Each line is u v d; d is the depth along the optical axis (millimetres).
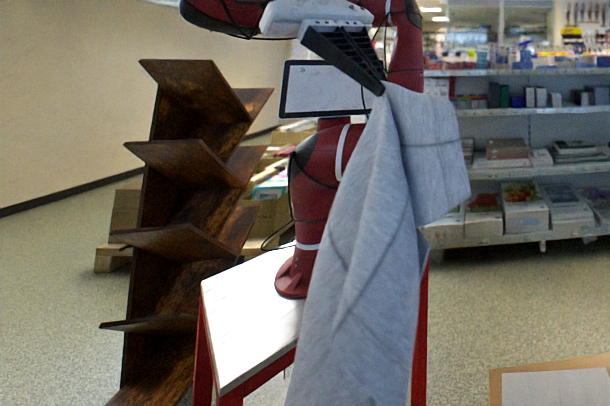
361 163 257
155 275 966
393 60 695
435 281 1390
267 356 419
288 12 266
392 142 245
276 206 1562
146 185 946
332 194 625
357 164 256
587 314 1189
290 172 568
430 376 938
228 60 3616
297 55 4763
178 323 883
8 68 1766
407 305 204
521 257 1570
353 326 178
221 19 359
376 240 203
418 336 655
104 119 2315
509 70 1916
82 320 1048
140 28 2611
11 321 998
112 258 1341
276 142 2856
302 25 278
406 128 263
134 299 883
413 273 216
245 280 577
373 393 171
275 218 1550
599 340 1067
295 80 663
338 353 172
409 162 259
